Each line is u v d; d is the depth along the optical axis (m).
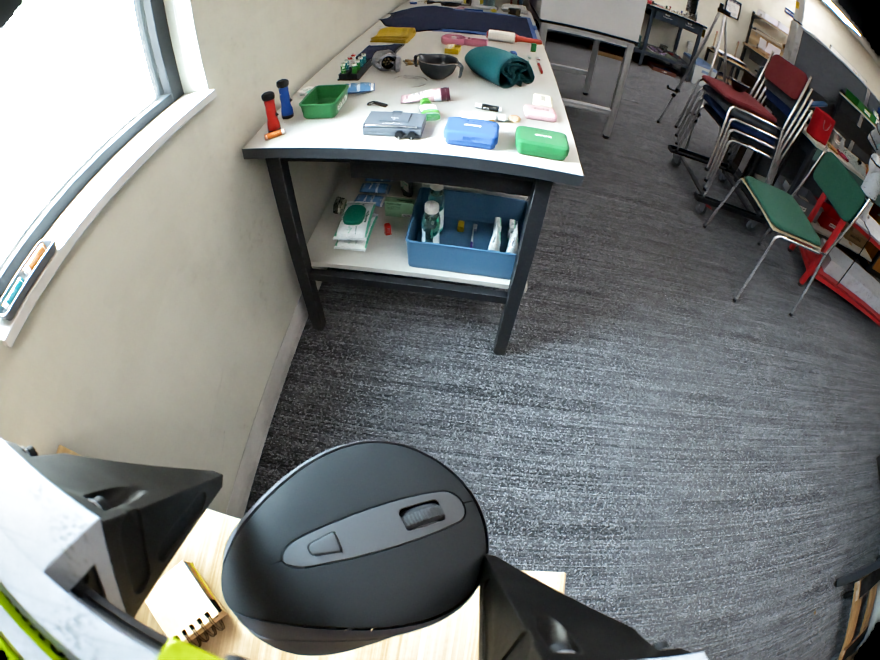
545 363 1.421
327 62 1.207
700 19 3.415
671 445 1.243
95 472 0.076
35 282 0.358
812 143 1.420
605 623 0.080
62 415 0.439
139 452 0.637
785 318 1.600
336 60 1.180
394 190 1.450
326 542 0.104
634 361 1.434
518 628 0.077
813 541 0.965
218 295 0.892
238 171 0.869
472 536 0.125
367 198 1.385
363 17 1.412
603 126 2.545
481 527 0.131
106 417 0.545
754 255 1.857
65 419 0.445
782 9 2.569
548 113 0.903
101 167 0.504
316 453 1.216
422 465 0.138
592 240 1.800
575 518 1.116
